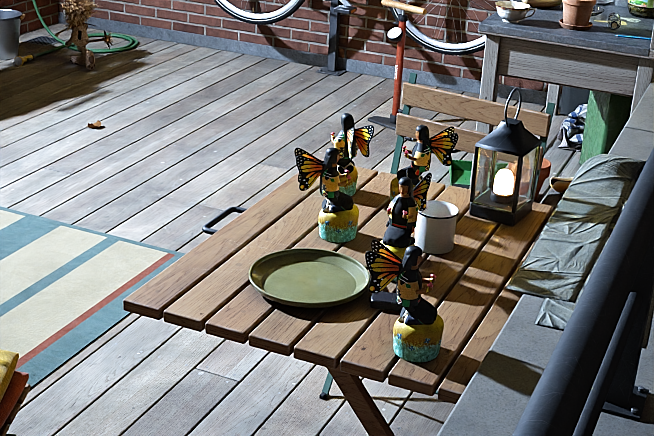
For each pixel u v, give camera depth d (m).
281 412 2.735
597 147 3.462
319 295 1.768
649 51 2.913
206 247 1.933
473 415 1.402
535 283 1.763
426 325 1.578
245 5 5.852
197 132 4.702
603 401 1.134
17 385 1.915
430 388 1.543
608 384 1.162
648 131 2.560
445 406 2.796
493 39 3.104
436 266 1.903
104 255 3.514
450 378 1.558
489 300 1.792
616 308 0.956
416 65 5.555
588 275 1.799
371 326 1.691
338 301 1.721
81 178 4.140
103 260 3.480
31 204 3.884
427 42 5.113
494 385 1.472
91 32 6.251
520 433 0.760
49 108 4.914
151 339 3.040
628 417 1.411
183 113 4.937
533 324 1.639
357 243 1.978
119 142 4.536
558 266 1.826
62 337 3.016
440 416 2.752
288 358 2.983
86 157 4.353
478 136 2.666
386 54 5.604
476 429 1.373
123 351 2.972
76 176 4.157
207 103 5.093
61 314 3.137
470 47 5.061
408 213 1.819
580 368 0.844
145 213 3.859
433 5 5.397
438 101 2.721
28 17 6.160
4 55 5.616
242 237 1.980
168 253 3.552
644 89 2.971
